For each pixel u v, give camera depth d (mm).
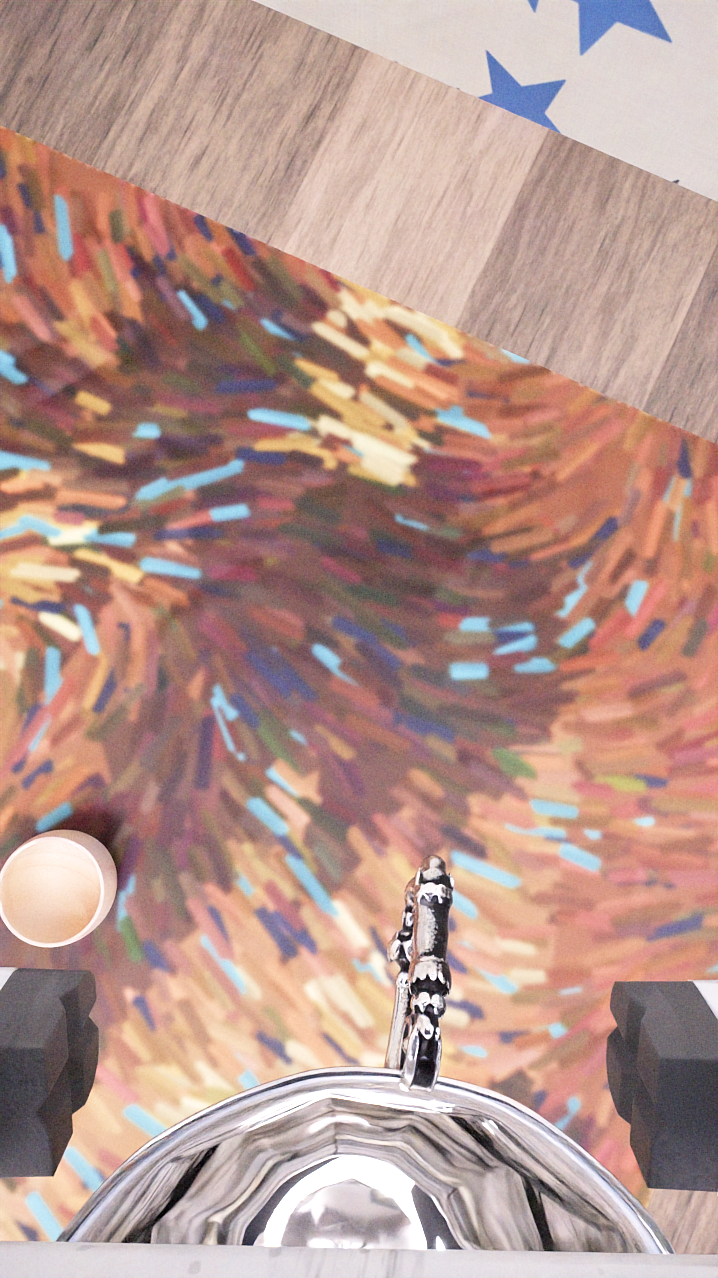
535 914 387
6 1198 373
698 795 393
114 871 369
